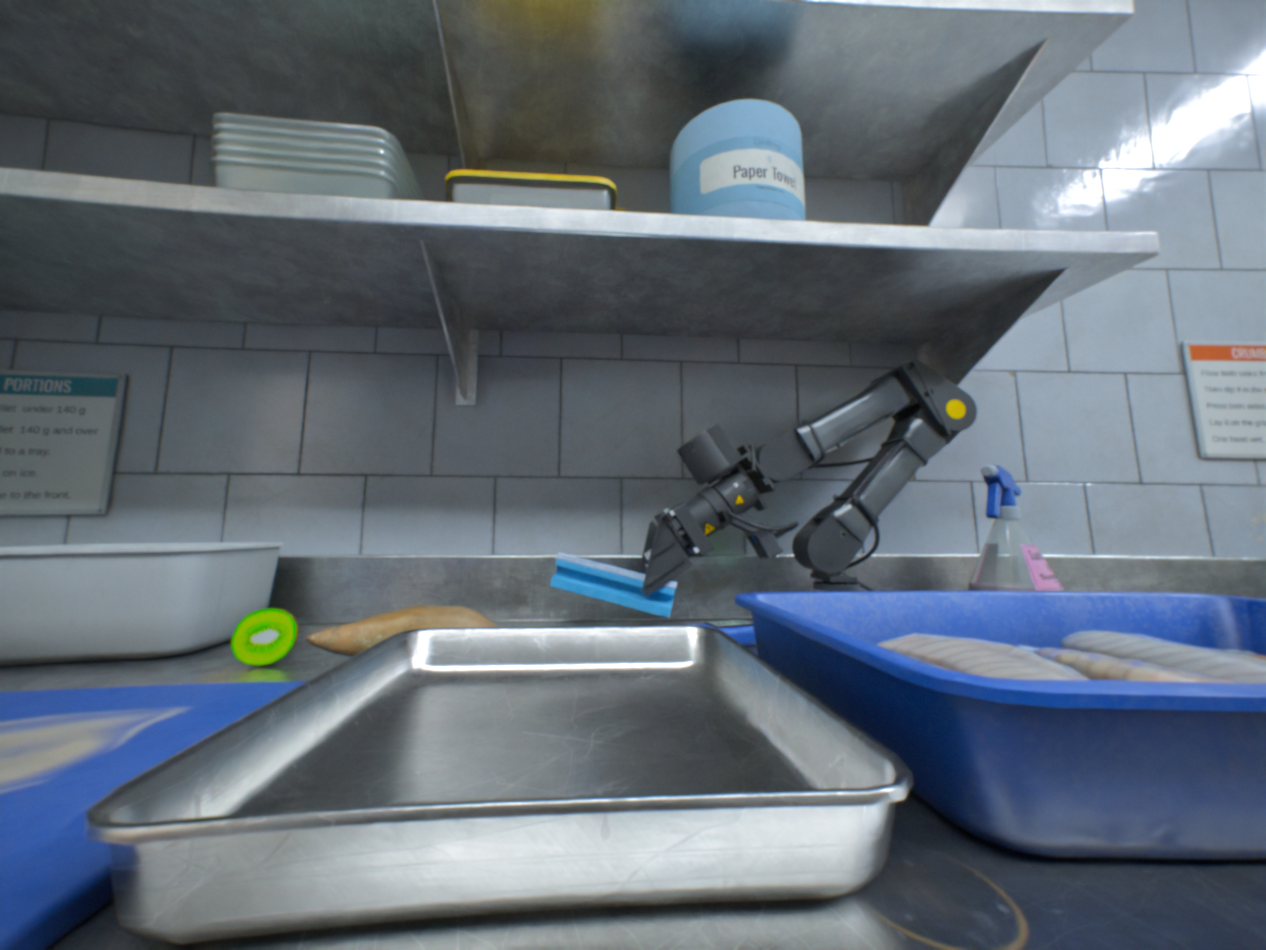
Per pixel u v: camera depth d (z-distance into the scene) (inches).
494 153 34.80
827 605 20.10
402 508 31.63
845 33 26.69
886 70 28.79
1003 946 6.95
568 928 7.02
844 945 6.83
